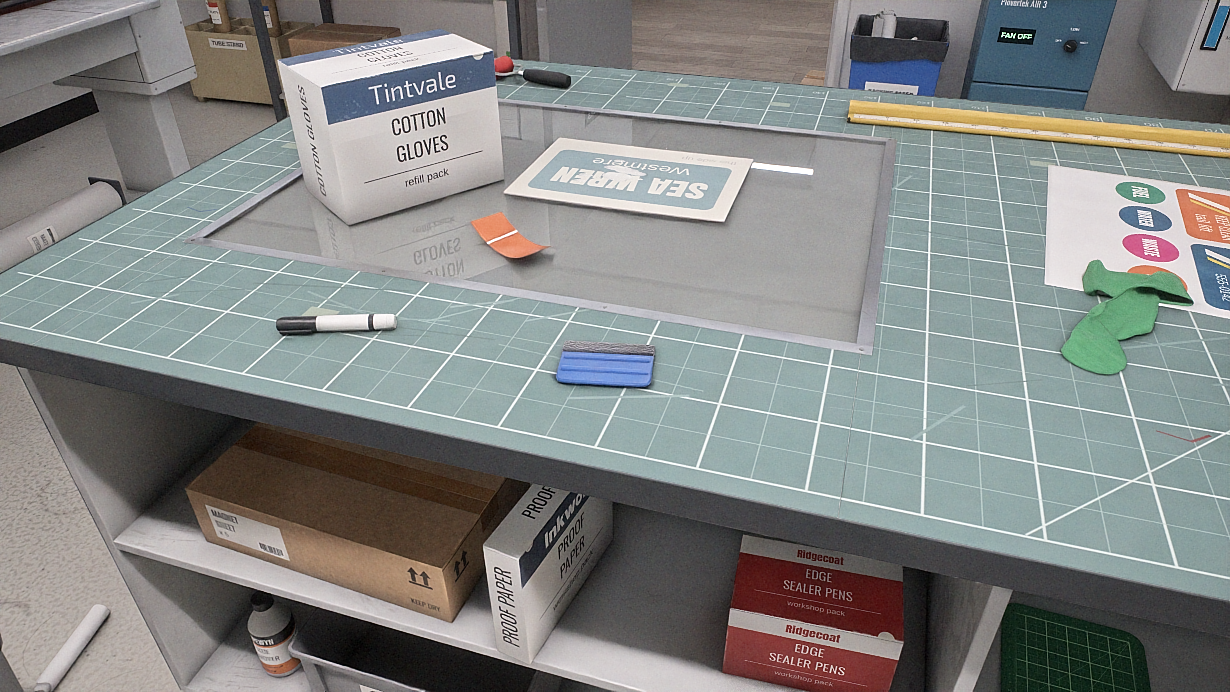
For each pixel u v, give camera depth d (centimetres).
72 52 234.0
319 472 121.5
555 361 92.0
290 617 144.6
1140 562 68.3
